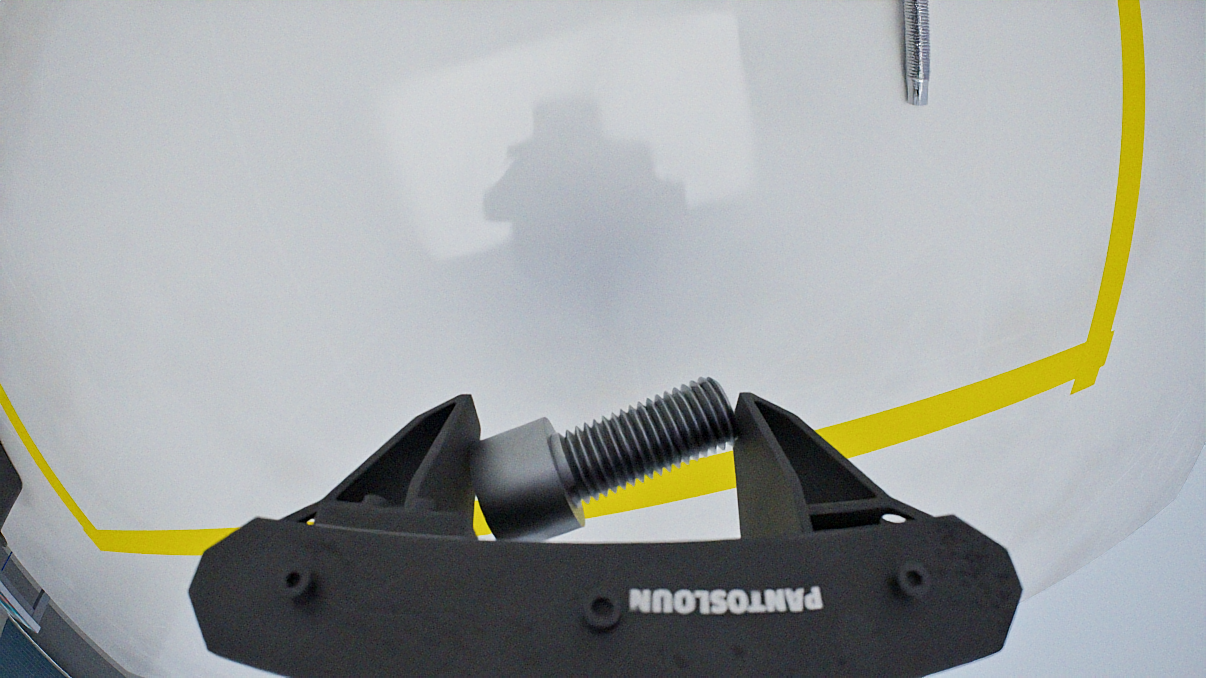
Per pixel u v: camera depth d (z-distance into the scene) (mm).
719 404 119
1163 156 196
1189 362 291
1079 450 320
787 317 241
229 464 274
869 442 286
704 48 181
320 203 202
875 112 193
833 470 105
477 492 111
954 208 215
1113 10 156
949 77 185
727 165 204
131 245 201
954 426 287
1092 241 226
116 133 172
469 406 124
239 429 260
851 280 232
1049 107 188
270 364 240
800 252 224
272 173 193
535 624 50
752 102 191
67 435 263
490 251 217
